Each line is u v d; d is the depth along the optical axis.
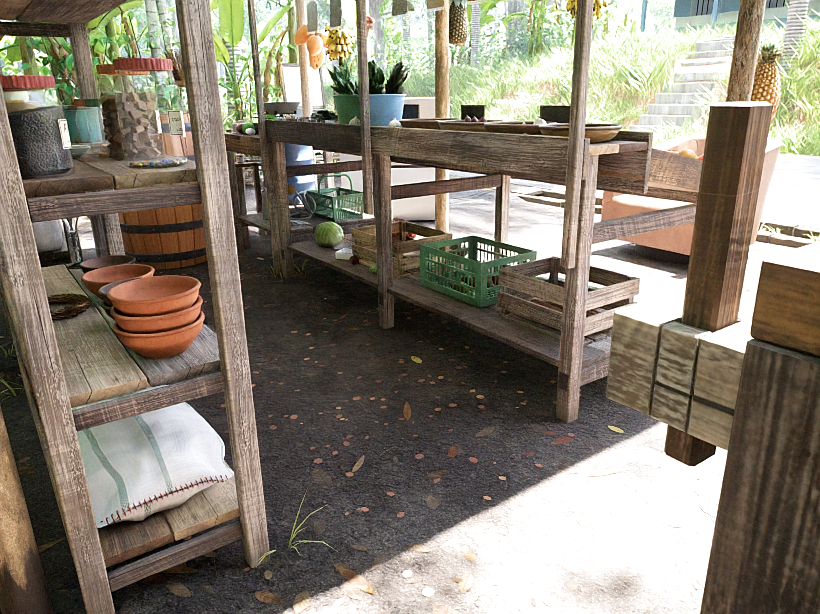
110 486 1.360
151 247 3.964
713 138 0.219
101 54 9.754
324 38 4.622
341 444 1.982
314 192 4.203
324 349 2.724
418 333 2.889
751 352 0.208
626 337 0.254
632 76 14.568
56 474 1.153
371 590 1.394
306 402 2.257
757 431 0.211
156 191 1.149
